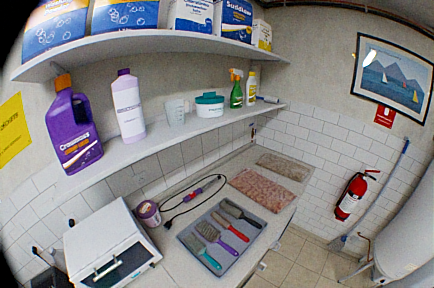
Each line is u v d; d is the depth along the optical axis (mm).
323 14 584
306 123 1071
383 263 553
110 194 503
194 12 298
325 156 1075
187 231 623
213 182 930
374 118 718
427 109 393
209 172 1043
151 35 239
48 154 208
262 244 605
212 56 700
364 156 861
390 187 770
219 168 1091
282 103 1061
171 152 746
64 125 181
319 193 1237
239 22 446
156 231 602
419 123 474
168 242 566
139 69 439
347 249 1218
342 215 979
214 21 411
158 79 532
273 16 790
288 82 1015
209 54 679
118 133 473
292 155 1269
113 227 339
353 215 1071
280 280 1085
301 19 695
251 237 633
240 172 1038
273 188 904
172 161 771
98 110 365
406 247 416
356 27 504
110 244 285
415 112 478
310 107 996
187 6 269
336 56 706
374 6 315
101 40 144
